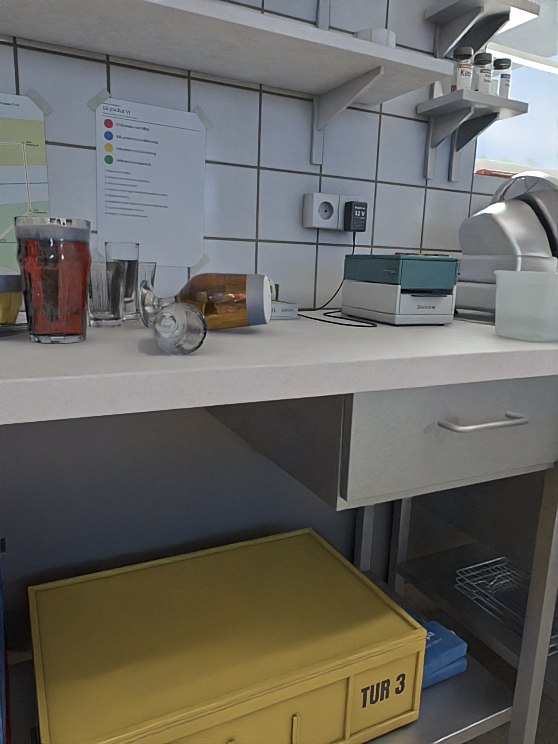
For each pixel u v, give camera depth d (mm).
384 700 926
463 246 1291
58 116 975
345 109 1223
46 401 490
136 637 899
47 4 789
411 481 738
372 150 1274
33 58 942
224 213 1145
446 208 1403
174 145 1073
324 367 615
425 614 1624
